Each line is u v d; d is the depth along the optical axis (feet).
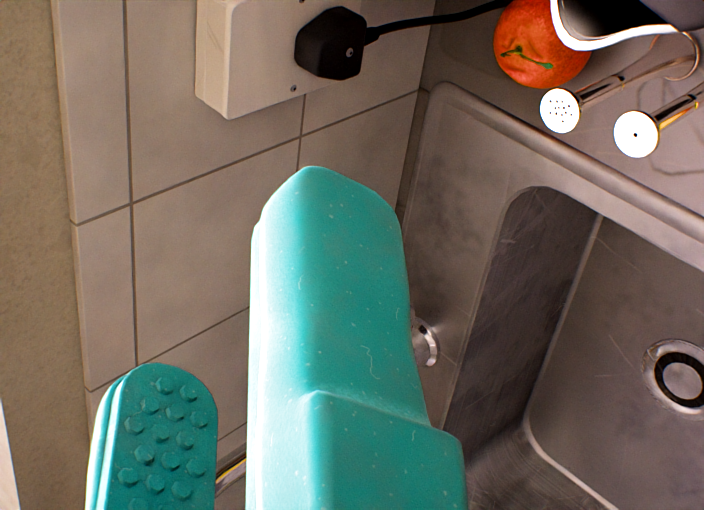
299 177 0.345
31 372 1.923
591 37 1.236
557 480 3.364
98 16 1.537
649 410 2.987
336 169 2.325
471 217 2.457
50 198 1.711
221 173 1.994
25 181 1.646
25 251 1.734
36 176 1.659
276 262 0.323
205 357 2.330
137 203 1.846
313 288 0.308
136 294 1.994
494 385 3.040
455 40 2.272
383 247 0.344
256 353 0.313
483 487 3.294
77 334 1.968
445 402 2.848
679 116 1.565
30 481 2.115
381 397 0.290
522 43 1.893
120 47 1.606
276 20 1.702
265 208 0.352
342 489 0.247
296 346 0.290
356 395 0.282
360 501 0.248
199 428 0.445
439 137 2.429
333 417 0.259
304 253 0.317
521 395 3.294
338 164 2.319
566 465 3.371
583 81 2.052
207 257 2.115
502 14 1.946
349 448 0.257
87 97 1.610
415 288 2.740
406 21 1.943
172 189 1.902
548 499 3.295
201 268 2.120
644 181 2.038
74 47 1.534
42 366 1.939
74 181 1.690
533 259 2.678
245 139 1.994
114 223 1.827
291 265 0.316
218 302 2.244
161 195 1.887
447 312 2.677
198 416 0.446
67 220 1.772
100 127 1.668
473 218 2.453
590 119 2.078
